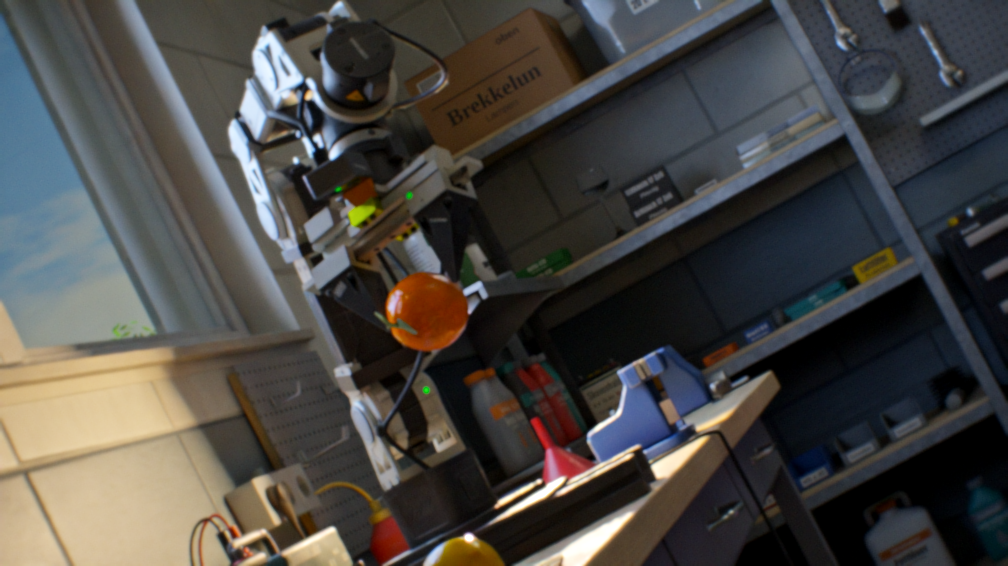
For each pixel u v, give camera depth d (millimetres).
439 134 4892
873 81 4989
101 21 3451
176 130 3423
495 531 1784
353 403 1896
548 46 4811
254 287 3397
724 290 5105
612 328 5168
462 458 1874
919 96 4965
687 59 5091
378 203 1556
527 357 4786
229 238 3406
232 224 3404
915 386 5006
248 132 1800
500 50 4842
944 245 4634
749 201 5088
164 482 2498
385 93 1548
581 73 5007
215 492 2645
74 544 2161
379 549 2872
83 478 2275
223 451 2754
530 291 4160
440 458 1859
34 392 2259
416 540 1858
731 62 5090
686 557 2050
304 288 1614
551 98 4815
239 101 3780
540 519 1780
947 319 4573
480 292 3724
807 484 4706
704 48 5082
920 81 4964
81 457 2304
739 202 5070
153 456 2509
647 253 5146
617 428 2501
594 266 4752
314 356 3306
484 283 3750
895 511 4810
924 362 5000
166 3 3647
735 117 5090
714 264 5110
